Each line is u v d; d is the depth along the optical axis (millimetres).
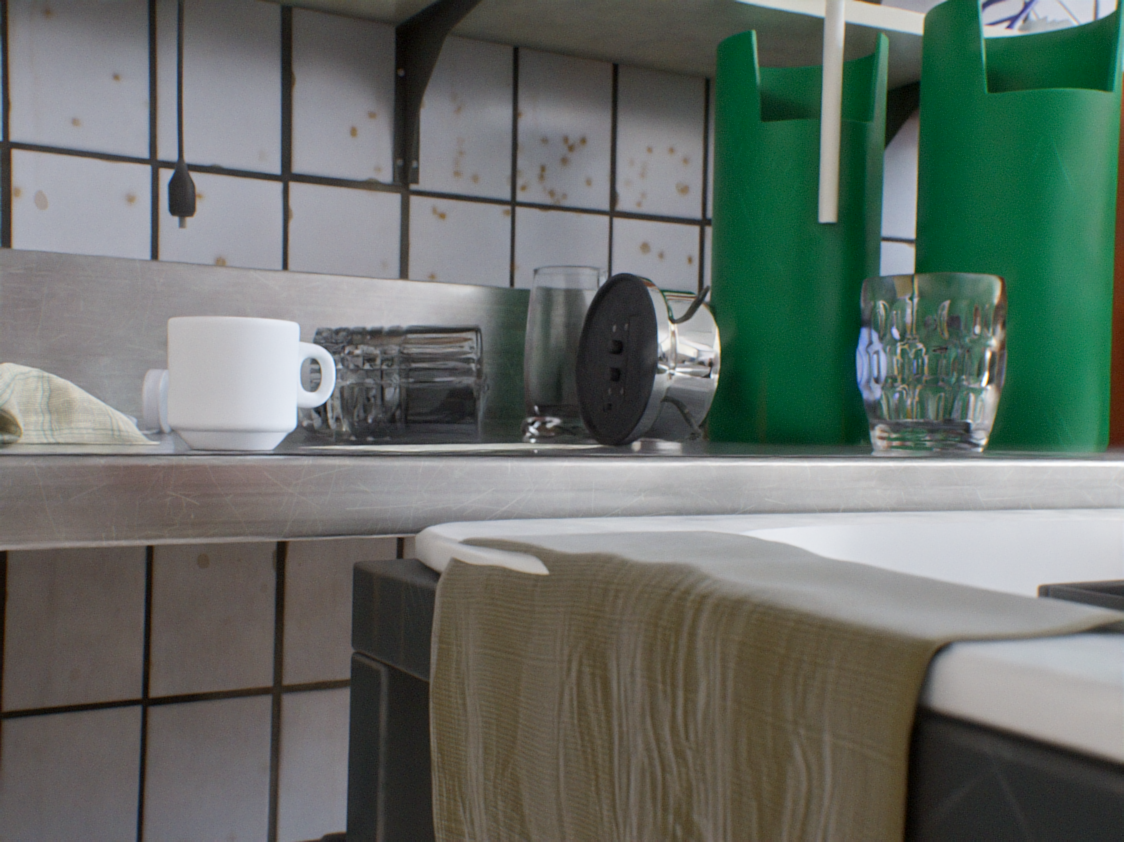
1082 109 1136
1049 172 1132
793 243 1241
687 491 722
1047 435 1133
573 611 431
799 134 1241
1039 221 1133
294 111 1341
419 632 543
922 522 696
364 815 589
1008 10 1804
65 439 729
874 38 1409
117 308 1247
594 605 422
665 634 384
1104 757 268
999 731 292
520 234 1463
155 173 1280
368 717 588
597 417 964
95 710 1260
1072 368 1137
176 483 592
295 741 1350
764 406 1250
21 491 563
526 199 1467
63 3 1239
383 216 1387
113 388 1246
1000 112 1141
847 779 316
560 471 684
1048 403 1133
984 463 826
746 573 393
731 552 449
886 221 1713
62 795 1247
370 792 584
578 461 690
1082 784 267
